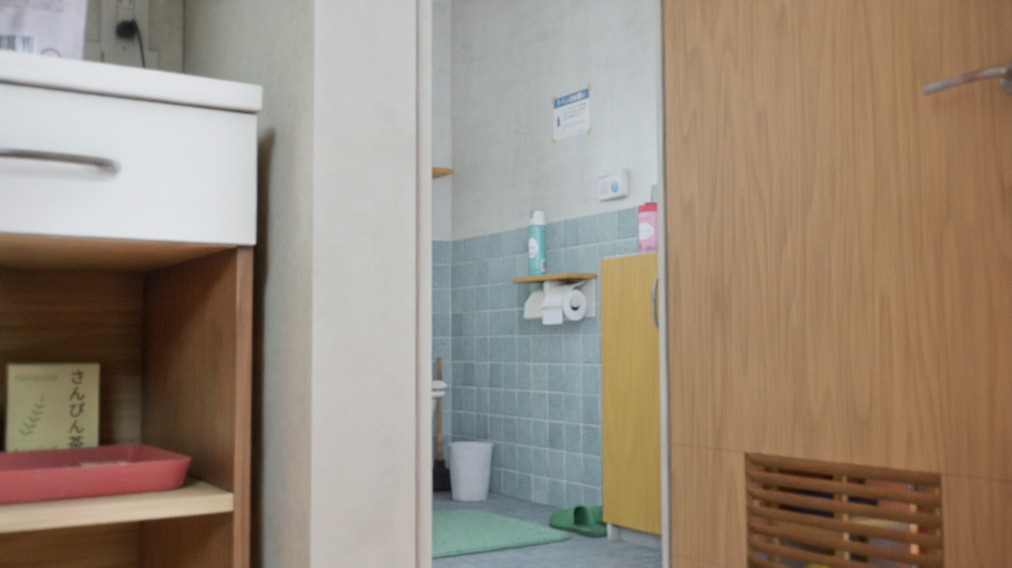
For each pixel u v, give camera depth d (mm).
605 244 3274
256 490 1210
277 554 1142
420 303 1175
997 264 1478
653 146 3098
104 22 1493
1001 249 1474
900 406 1603
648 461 2717
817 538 1739
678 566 2004
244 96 1096
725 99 1939
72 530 1427
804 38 1785
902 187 1613
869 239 1661
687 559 1983
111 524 1455
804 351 1764
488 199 3925
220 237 1085
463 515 3266
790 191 1800
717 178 1949
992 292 1483
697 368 1978
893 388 1615
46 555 1407
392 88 1128
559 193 3517
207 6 1458
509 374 3743
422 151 1188
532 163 3668
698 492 1965
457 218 4130
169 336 1355
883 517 1645
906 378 1596
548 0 3612
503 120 3848
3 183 974
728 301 1915
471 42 4075
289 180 1146
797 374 1775
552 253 3529
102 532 1448
